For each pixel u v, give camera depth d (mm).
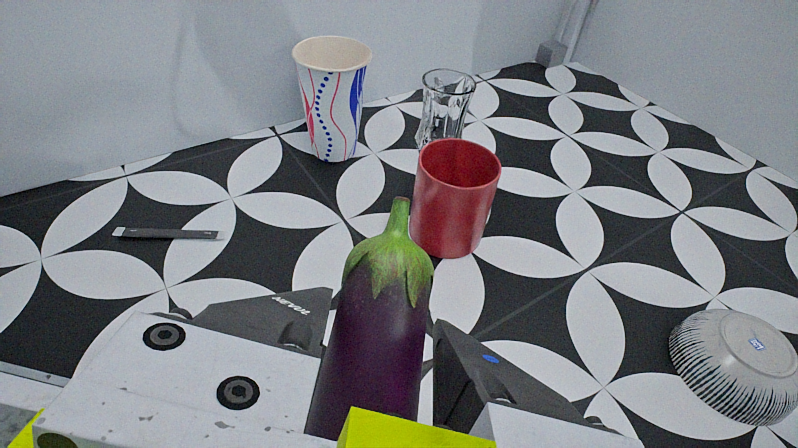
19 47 409
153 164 539
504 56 794
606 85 797
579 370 388
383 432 77
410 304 149
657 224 535
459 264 464
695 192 588
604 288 457
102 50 448
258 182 531
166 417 77
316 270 443
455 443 79
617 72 798
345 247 468
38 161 478
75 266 422
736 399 356
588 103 742
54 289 402
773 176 632
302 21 547
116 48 454
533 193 558
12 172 471
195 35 489
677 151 658
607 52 801
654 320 433
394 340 145
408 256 150
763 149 649
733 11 623
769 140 639
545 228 514
